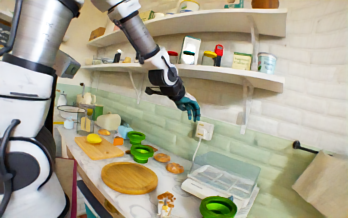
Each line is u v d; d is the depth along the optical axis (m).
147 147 0.855
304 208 0.536
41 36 0.200
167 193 0.448
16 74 0.184
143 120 1.201
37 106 0.207
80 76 1.680
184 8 0.804
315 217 0.514
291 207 0.565
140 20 0.357
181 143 0.989
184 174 0.750
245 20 0.618
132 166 0.679
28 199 0.210
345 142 0.473
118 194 0.479
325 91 0.513
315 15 0.536
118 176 0.564
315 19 0.537
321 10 0.527
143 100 1.211
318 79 0.529
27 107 0.197
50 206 0.234
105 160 0.702
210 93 0.885
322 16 0.525
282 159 0.630
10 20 0.986
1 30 1.011
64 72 0.422
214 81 0.871
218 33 0.856
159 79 0.458
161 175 0.696
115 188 0.490
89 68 1.500
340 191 0.420
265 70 0.563
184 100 0.551
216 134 0.858
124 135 1.092
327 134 0.506
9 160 0.185
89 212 0.979
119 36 1.252
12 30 0.200
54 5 0.203
